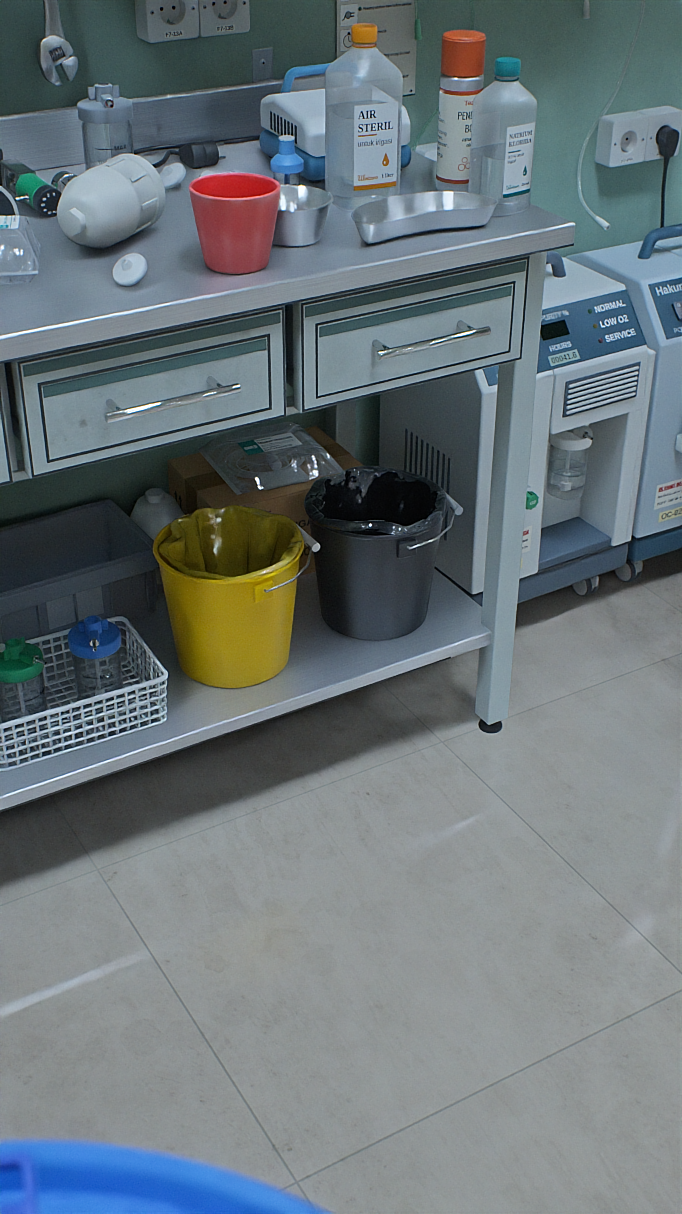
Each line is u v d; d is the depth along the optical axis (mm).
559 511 2641
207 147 2085
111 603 2234
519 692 2462
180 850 2129
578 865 2105
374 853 2125
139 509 2325
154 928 1997
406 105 2374
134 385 1692
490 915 2019
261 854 2122
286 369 1869
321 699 2139
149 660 2074
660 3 2535
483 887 2066
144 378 1694
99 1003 1884
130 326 1639
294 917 2015
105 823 2179
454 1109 1746
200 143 2082
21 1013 1869
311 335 1785
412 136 2408
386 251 1800
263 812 2201
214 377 1743
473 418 2315
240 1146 1701
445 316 1877
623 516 2588
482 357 1941
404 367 1883
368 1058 1810
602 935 1988
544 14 2425
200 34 2100
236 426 1793
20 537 2297
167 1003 1884
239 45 2179
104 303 1649
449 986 1910
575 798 2230
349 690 2160
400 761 2305
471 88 1918
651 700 2444
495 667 2288
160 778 2268
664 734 2366
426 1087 1773
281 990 1903
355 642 2232
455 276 1853
